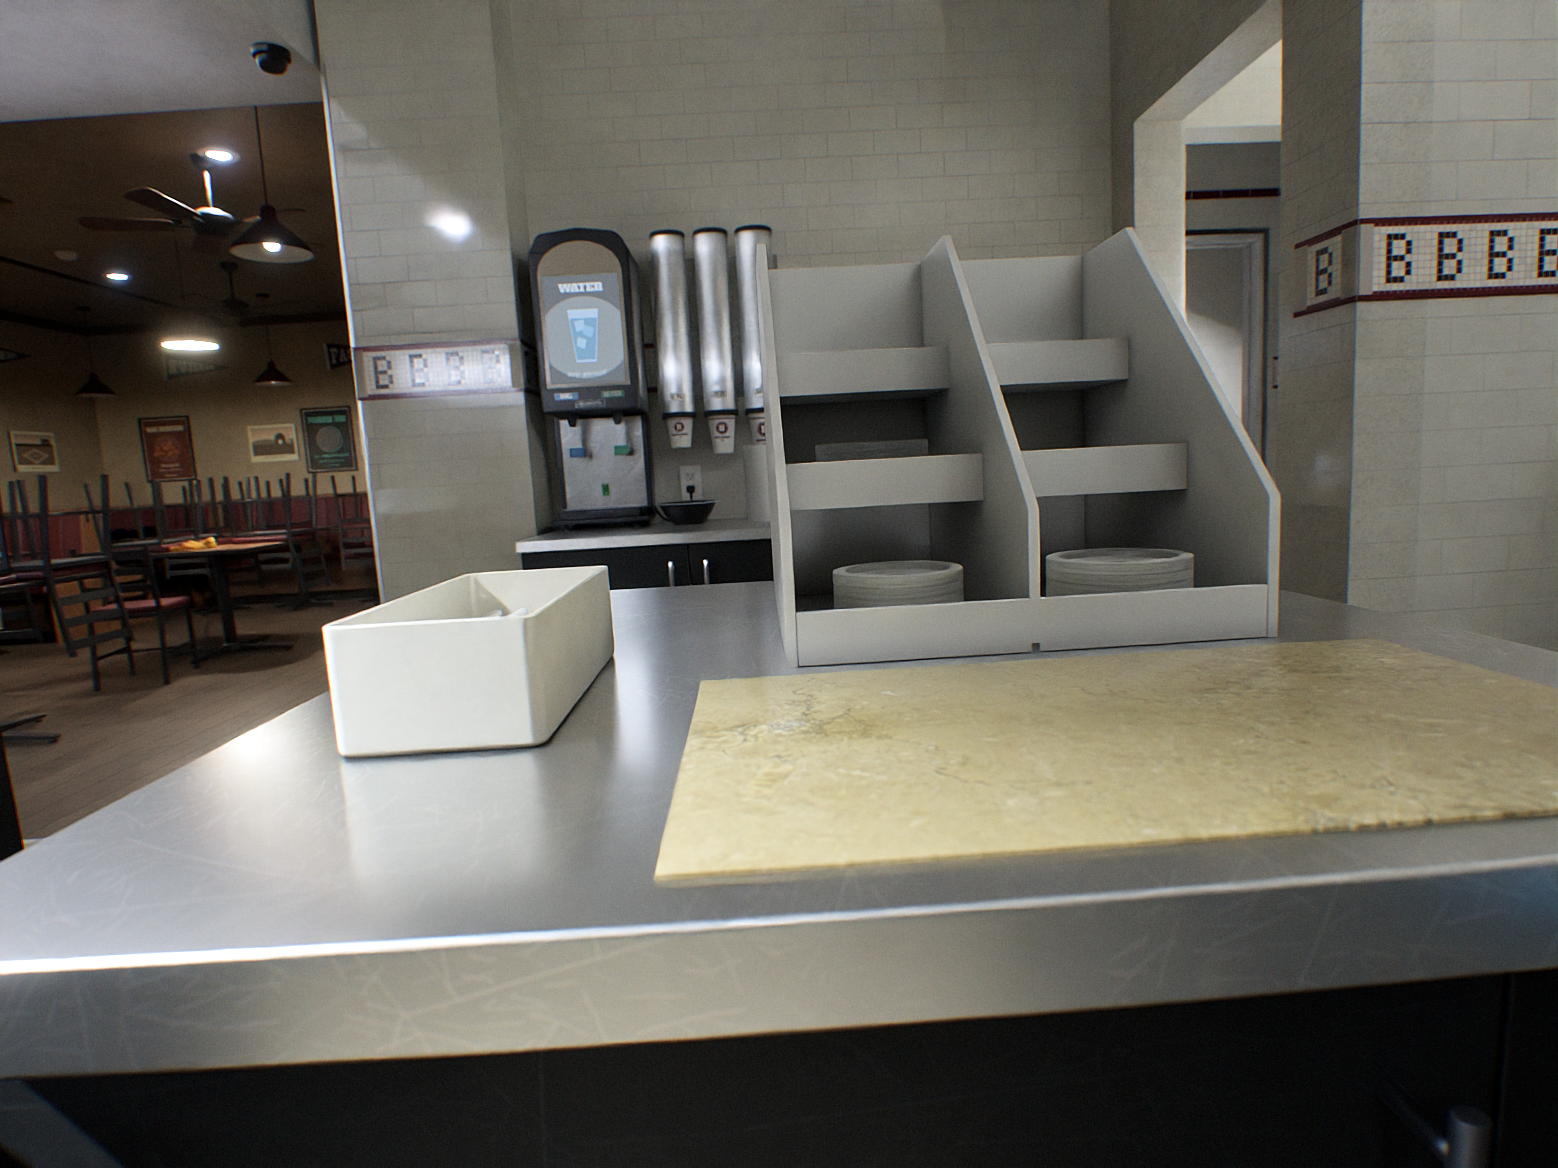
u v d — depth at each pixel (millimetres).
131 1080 306
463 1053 262
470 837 331
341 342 8634
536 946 258
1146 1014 316
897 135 2735
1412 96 1641
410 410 2557
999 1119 320
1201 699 450
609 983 260
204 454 8735
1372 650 532
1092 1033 317
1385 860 272
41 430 7935
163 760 3487
